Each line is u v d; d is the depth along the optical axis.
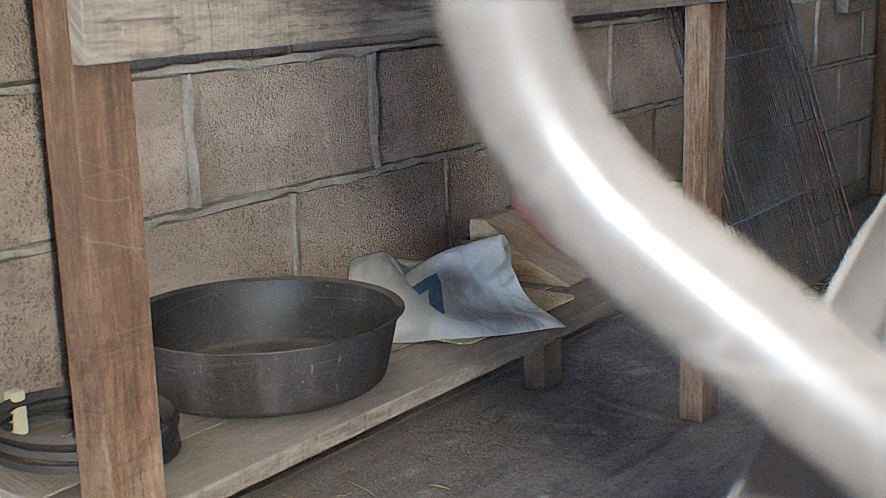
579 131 0.238
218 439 1.381
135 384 1.165
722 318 0.231
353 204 2.098
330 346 1.424
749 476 0.419
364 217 2.125
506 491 1.956
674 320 0.236
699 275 0.233
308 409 1.443
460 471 2.038
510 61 0.234
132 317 1.154
